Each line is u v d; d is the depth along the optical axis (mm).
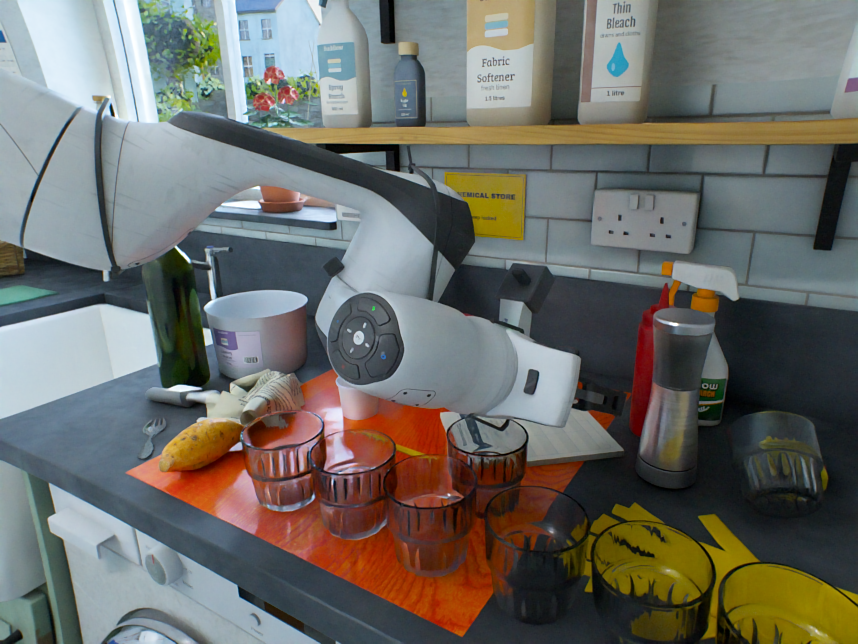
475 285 1068
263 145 431
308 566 561
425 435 793
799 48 741
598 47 719
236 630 718
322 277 1268
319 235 1254
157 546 737
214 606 722
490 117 811
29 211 386
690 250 839
